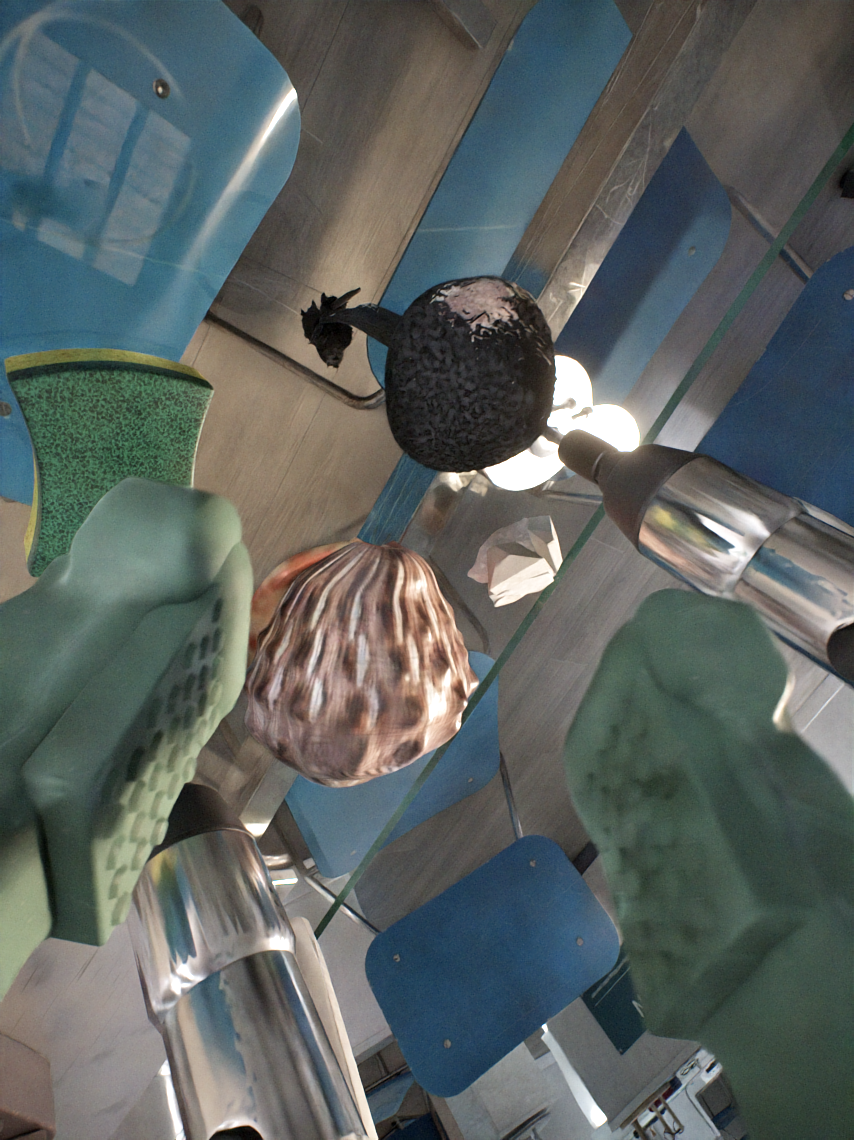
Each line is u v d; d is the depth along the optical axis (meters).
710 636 0.069
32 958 0.393
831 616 0.204
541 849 1.166
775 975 0.050
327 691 0.304
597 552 1.855
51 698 0.052
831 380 0.703
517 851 1.171
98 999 0.454
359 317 0.250
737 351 1.682
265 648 0.328
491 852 2.683
